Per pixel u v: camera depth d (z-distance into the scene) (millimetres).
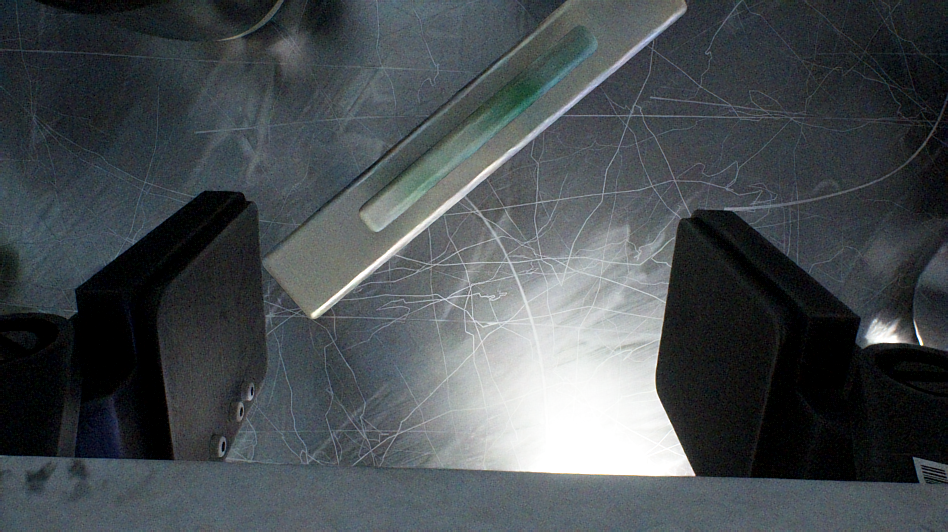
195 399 82
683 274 103
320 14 277
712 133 288
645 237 293
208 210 93
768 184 291
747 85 285
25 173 282
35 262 287
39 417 52
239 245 97
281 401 298
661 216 292
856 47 284
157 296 71
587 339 298
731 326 84
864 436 57
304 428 300
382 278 292
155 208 286
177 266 78
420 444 302
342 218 170
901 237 296
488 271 293
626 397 302
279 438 300
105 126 281
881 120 289
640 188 290
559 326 297
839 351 70
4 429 50
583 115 285
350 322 294
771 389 73
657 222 292
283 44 278
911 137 290
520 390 300
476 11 279
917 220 295
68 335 64
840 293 298
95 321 69
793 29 283
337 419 300
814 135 289
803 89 286
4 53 276
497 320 296
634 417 303
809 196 292
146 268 73
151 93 280
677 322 105
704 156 289
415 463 304
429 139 168
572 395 301
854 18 283
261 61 279
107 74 278
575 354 299
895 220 295
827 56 285
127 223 286
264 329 111
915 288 291
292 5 276
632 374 301
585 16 165
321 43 279
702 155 289
